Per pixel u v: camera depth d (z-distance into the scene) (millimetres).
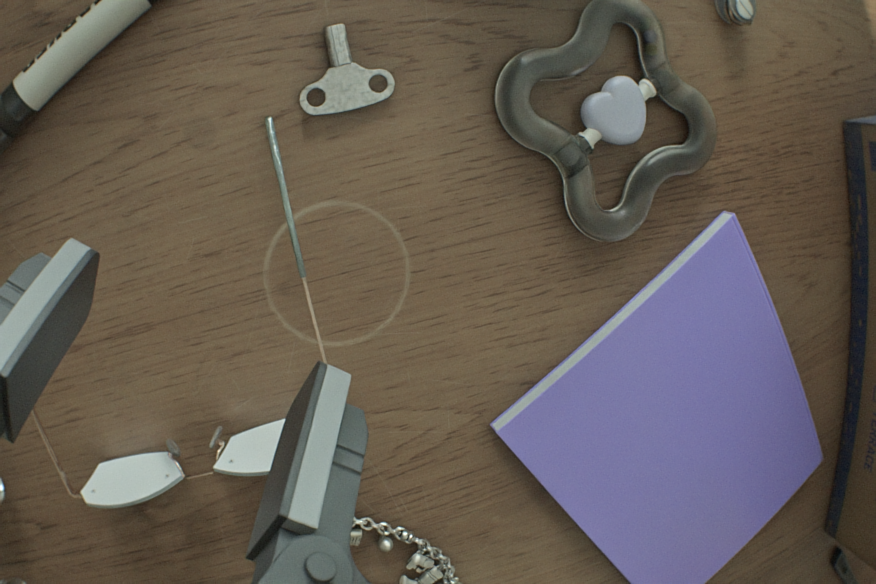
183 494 265
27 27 191
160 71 216
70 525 252
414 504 298
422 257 266
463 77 250
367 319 267
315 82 230
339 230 254
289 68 230
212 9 215
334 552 88
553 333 293
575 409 295
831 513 408
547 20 252
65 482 222
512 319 285
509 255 276
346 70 232
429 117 251
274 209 244
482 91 253
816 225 326
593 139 261
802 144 308
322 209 250
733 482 346
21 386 85
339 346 267
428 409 286
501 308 282
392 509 295
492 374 290
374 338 270
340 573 86
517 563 327
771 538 397
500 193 268
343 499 102
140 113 218
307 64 232
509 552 323
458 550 313
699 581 367
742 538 368
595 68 263
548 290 286
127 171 223
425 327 275
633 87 258
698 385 314
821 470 394
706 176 294
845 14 296
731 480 345
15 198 210
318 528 95
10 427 85
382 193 254
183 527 269
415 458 291
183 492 265
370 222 256
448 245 268
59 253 97
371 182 252
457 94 251
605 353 291
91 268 104
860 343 350
